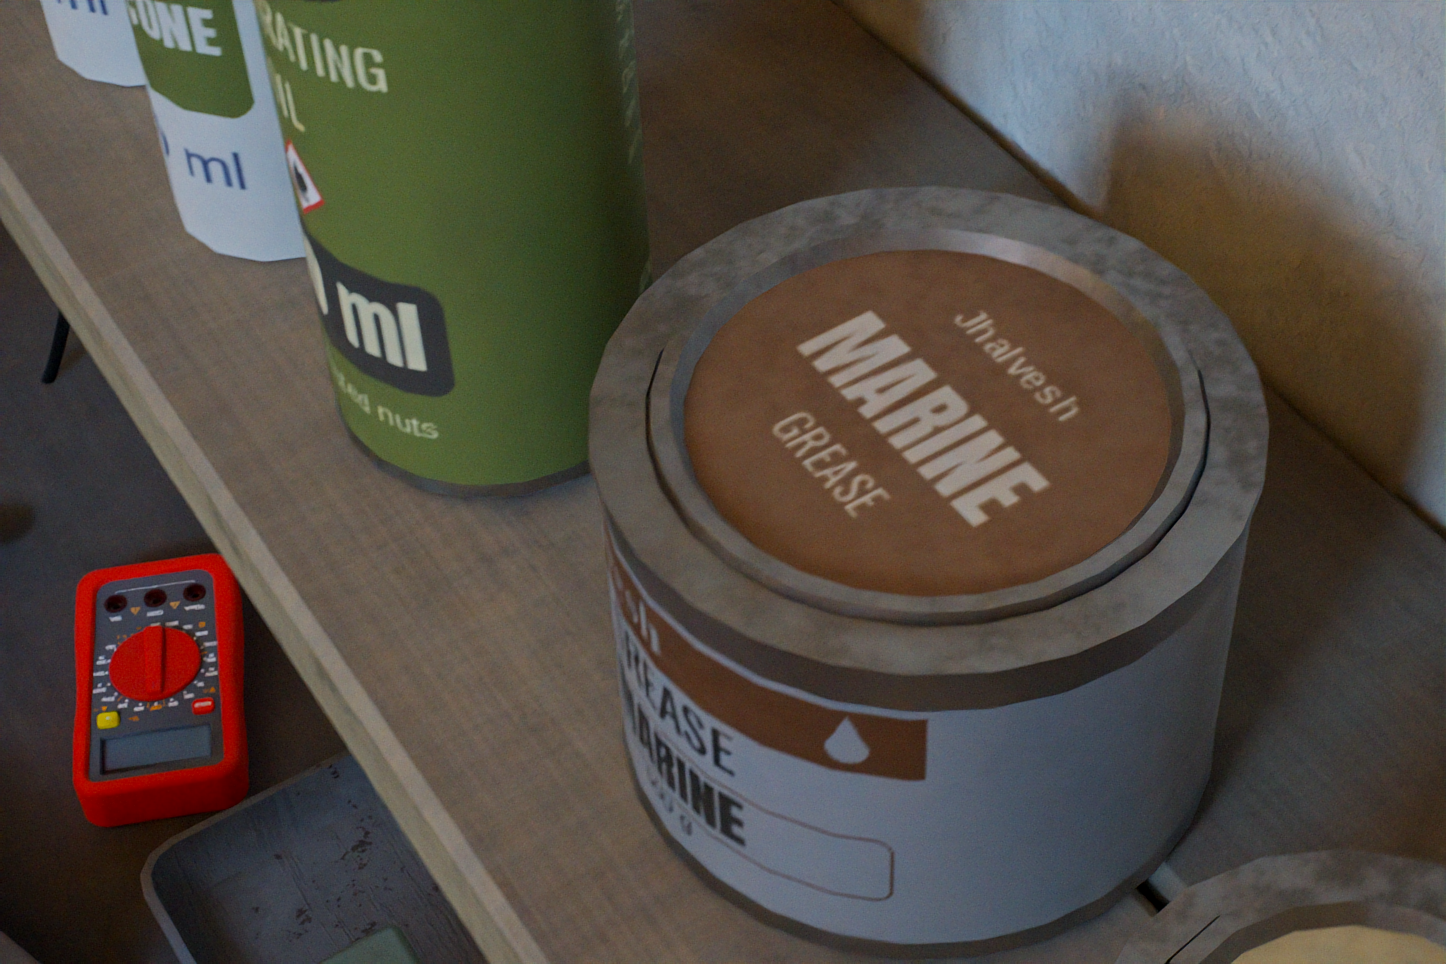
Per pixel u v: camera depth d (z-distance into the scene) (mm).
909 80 588
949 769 385
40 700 1234
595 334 479
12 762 1209
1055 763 389
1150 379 407
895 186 563
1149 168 533
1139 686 386
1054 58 547
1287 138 487
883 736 380
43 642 1259
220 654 1212
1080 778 395
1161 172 529
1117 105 533
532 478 496
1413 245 467
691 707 400
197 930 1137
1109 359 411
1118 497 390
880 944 421
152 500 1322
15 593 1282
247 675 1241
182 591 1243
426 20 415
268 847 1164
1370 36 453
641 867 442
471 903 450
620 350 414
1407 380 486
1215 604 393
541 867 442
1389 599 478
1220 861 439
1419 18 439
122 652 1214
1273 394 515
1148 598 375
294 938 1134
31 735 1220
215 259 552
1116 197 549
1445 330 470
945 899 411
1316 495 496
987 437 400
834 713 378
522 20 420
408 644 477
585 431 494
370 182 442
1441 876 357
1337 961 350
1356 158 471
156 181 571
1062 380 408
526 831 448
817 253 427
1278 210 499
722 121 580
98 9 578
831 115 580
